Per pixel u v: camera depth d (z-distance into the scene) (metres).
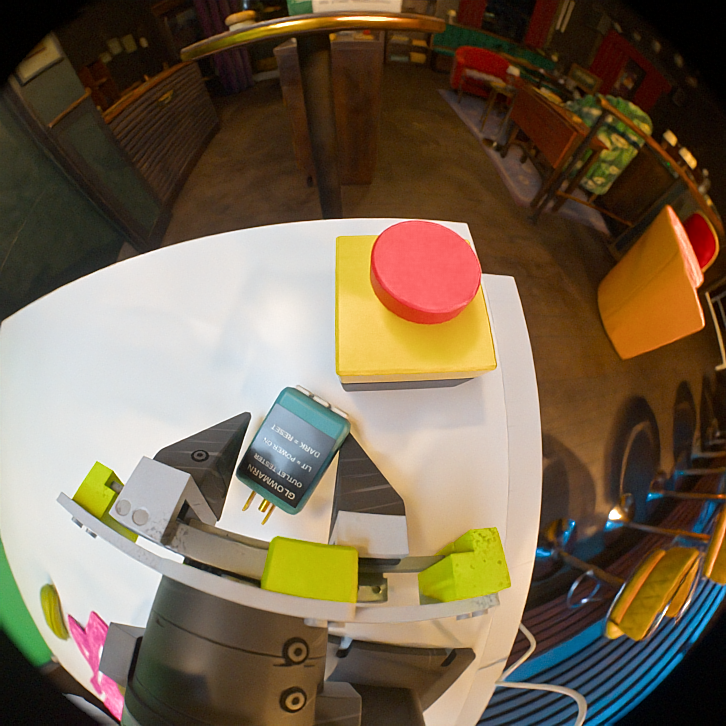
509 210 1.328
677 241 0.442
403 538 0.067
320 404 0.124
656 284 0.651
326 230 0.180
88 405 0.145
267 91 1.989
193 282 0.171
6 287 0.299
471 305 0.105
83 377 0.152
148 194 1.056
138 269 0.178
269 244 0.178
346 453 0.116
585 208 1.405
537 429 0.145
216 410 0.147
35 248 0.417
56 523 0.107
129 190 0.884
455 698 0.072
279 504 0.108
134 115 0.665
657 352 1.076
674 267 0.506
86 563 0.101
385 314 0.104
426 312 0.078
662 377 1.025
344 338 0.101
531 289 1.173
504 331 0.162
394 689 0.077
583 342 1.096
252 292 0.167
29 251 0.387
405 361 0.099
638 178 0.839
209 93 2.253
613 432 0.958
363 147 1.082
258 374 0.153
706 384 0.973
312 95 0.382
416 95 1.854
